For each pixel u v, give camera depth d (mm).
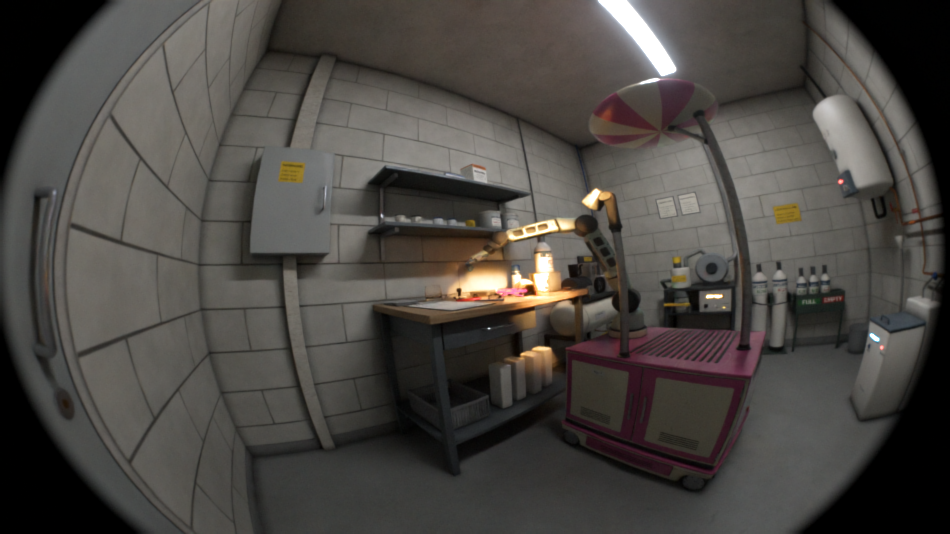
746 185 1545
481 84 1716
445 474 805
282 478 609
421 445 1052
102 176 162
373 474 773
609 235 2696
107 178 179
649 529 283
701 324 1891
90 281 152
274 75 1006
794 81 751
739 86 1187
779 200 1307
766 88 1045
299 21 799
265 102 995
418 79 1601
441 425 841
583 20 965
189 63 290
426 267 1486
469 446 1040
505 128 2105
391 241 1382
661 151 2159
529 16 983
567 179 2571
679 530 220
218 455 405
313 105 1122
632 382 759
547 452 923
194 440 326
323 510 472
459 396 1223
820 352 800
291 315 999
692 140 1882
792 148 1096
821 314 949
